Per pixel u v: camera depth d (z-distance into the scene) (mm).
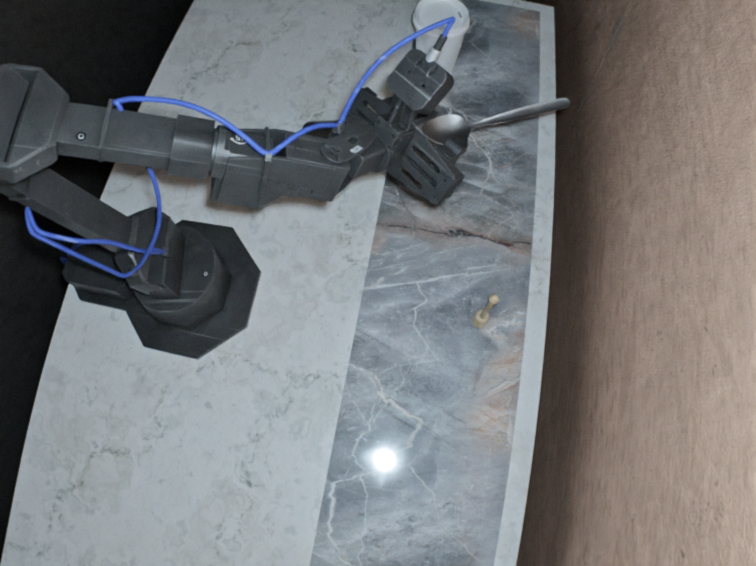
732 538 299
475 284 765
